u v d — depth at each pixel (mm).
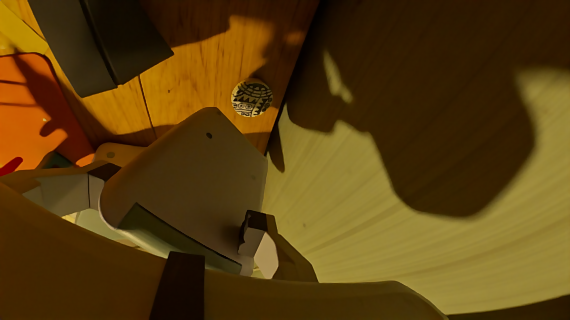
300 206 231
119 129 150
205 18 111
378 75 111
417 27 79
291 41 155
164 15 96
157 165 63
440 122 79
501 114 52
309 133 197
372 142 124
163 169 65
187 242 58
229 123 133
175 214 60
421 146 91
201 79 153
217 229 73
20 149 92
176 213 60
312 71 179
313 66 176
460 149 71
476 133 63
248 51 149
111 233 118
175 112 169
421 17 75
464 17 55
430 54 77
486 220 60
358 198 140
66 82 89
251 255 73
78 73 54
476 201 65
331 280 180
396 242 109
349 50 130
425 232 90
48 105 89
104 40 55
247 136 245
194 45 125
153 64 84
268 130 252
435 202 85
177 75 139
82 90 59
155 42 77
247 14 121
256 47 148
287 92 234
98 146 151
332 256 176
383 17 96
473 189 66
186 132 87
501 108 51
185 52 126
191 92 159
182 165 75
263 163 148
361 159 135
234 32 129
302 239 234
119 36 59
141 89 133
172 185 65
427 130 86
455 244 73
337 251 168
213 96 174
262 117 227
